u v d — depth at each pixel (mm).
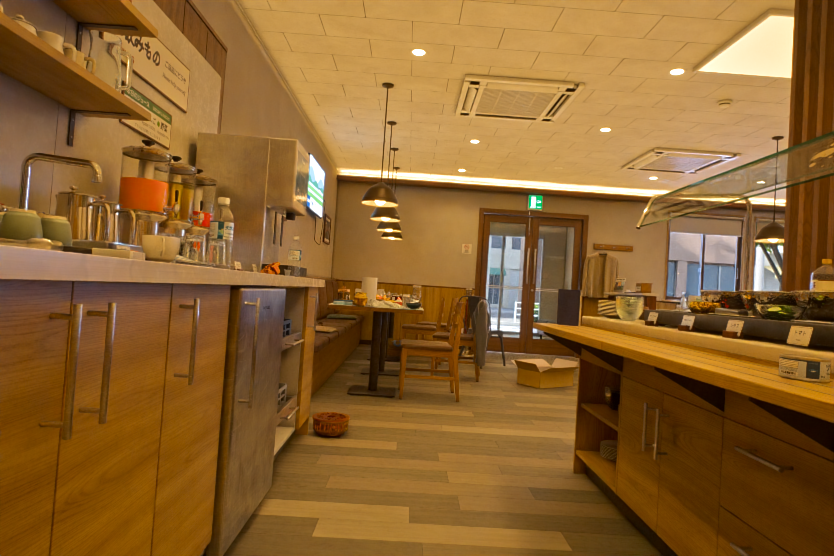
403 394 4514
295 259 2738
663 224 8352
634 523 2155
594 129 5442
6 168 1570
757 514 1340
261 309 1865
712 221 8366
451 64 4112
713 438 1549
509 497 2367
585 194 8186
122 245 1678
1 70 1511
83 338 893
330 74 4466
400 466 2683
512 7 3242
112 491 1017
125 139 2197
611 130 5430
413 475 2566
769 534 1292
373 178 8120
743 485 1401
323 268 7455
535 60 3948
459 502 2273
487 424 3667
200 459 1460
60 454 853
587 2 3134
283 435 2673
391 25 3563
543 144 6094
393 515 2100
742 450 1347
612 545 1965
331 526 1969
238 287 1641
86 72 1538
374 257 8235
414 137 6154
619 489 2176
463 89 4510
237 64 3476
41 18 1672
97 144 2007
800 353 1230
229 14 3277
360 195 8258
